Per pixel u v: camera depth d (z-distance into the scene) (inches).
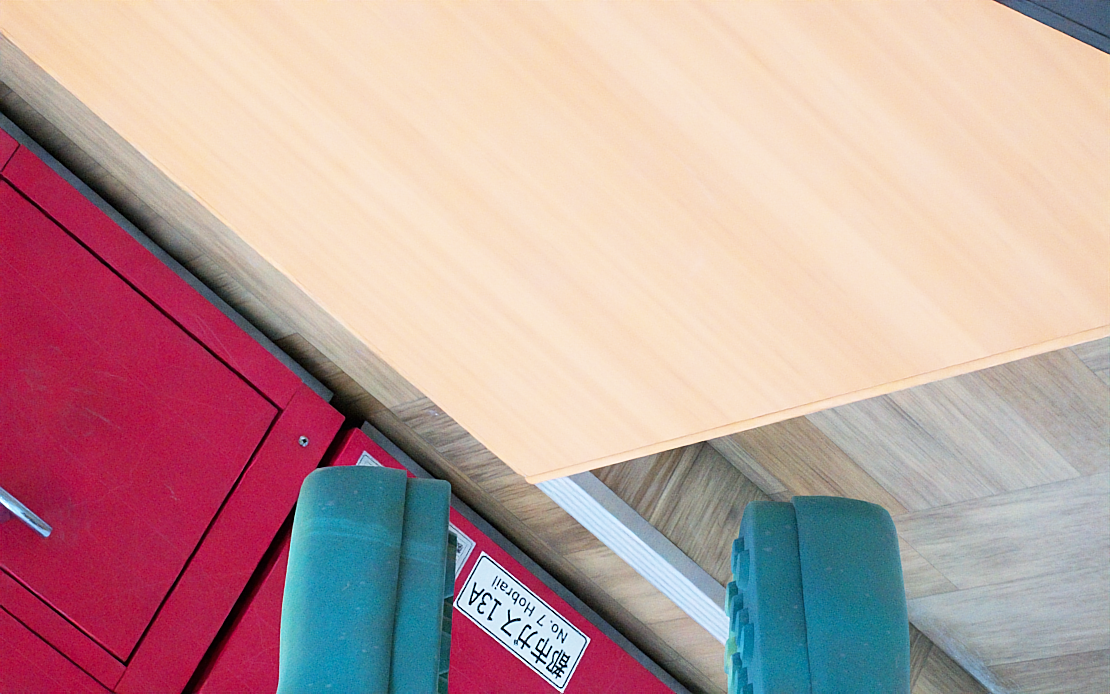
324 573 8.25
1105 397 76.37
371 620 8.09
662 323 21.49
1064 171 17.92
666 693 90.66
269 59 21.01
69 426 80.81
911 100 18.05
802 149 18.98
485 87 20.06
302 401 85.16
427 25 19.77
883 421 82.31
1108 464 78.85
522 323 22.41
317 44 20.57
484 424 24.00
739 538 8.82
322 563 8.29
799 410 21.62
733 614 8.70
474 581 87.40
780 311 20.64
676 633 89.64
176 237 83.72
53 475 80.27
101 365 81.69
